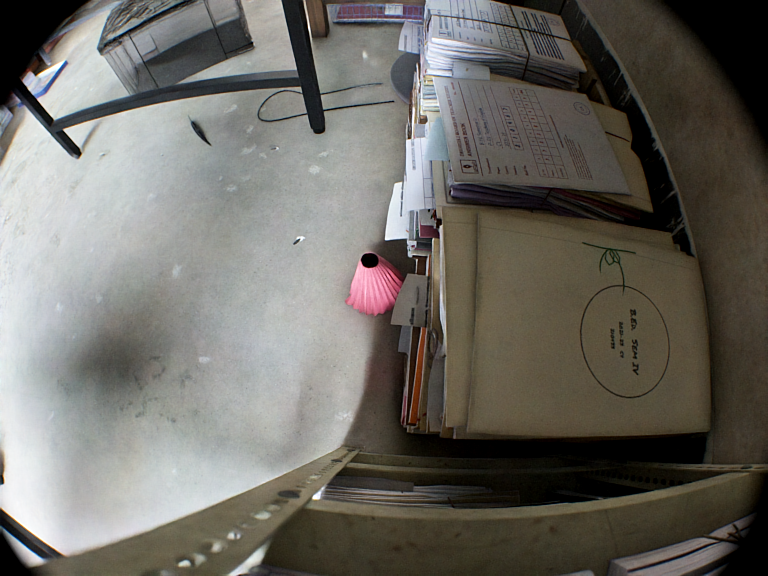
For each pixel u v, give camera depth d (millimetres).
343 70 1061
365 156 951
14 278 904
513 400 345
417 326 515
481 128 473
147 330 836
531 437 347
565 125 478
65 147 946
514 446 747
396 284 801
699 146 348
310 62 728
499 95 493
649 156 484
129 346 826
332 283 855
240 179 945
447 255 394
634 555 184
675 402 334
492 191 516
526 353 357
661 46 367
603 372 349
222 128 1006
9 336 844
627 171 461
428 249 654
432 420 407
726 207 314
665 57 367
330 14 1104
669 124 410
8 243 951
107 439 761
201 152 983
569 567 189
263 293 853
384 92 1023
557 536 196
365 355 809
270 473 744
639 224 540
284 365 807
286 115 1007
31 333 844
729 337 317
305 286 855
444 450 751
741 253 293
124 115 1074
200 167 966
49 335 840
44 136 1111
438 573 194
